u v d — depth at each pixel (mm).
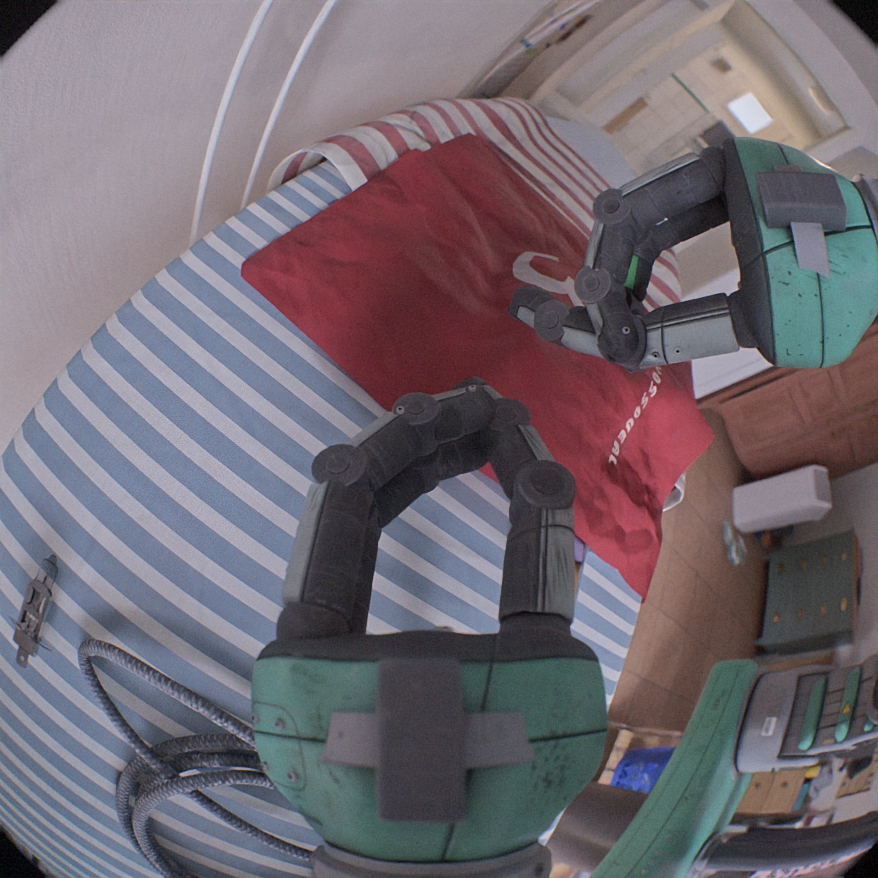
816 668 335
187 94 172
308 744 72
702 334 127
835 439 1850
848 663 1586
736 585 2217
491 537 225
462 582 208
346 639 93
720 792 317
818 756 243
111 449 138
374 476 132
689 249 2040
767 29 972
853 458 1839
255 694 85
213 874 86
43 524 111
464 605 205
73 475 125
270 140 332
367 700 77
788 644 2002
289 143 371
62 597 108
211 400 168
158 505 144
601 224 143
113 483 135
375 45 301
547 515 127
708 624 1908
